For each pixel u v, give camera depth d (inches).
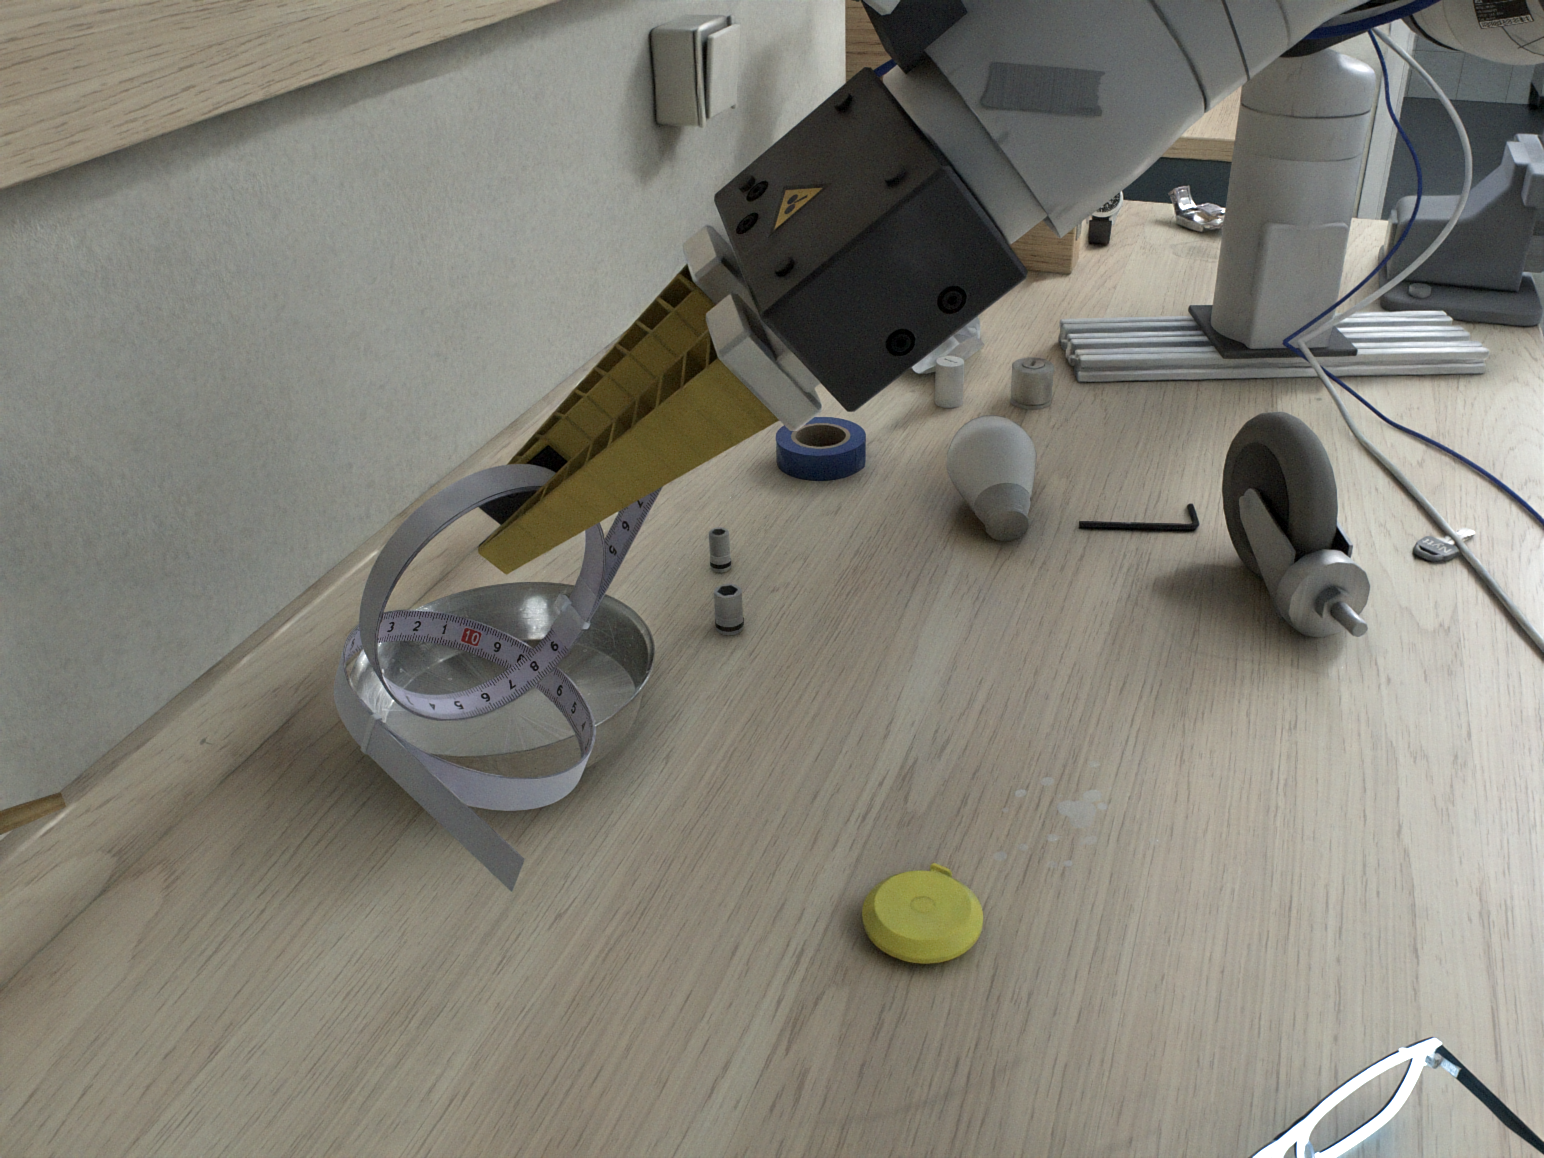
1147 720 26.87
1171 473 35.91
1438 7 29.01
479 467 33.09
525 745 26.00
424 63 29.30
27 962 22.08
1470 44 28.74
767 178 16.09
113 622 23.47
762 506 34.98
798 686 28.20
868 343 14.64
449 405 32.39
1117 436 37.92
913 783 25.45
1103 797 24.94
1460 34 28.75
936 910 21.94
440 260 31.09
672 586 31.74
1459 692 27.32
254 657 26.32
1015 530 32.83
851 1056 20.13
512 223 33.75
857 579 31.77
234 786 25.91
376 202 28.54
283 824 24.93
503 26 31.94
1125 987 21.09
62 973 21.89
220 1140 19.12
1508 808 24.30
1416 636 29.08
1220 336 41.34
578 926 22.56
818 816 24.74
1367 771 25.32
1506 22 27.41
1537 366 41.41
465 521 32.86
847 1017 20.76
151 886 23.60
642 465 15.84
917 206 13.79
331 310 27.72
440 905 23.05
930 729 26.83
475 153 31.72
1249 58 14.03
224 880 23.69
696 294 16.31
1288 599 28.60
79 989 21.59
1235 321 40.81
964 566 32.13
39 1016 21.12
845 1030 20.55
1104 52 13.55
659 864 23.78
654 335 16.54
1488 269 45.24
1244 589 30.90
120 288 22.46
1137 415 39.07
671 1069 20.02
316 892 23.39
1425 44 225.64
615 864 23.81
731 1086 19.73
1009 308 46.80
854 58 48.37
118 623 23.59
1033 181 14.11
